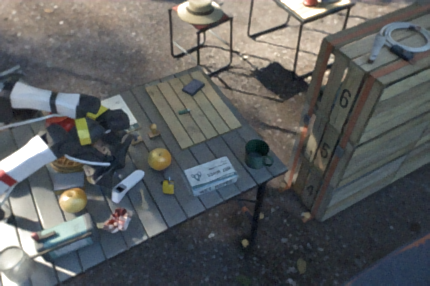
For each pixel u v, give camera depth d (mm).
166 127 1526
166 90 1646
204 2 2518
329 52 1465
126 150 1347
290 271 1893
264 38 3156
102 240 1212
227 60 2966
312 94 1665
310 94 1678
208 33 3193
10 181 975
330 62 2958
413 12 1582
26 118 2235
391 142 1719
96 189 1334
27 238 1215
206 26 2514
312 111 1710
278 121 2551
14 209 1281
